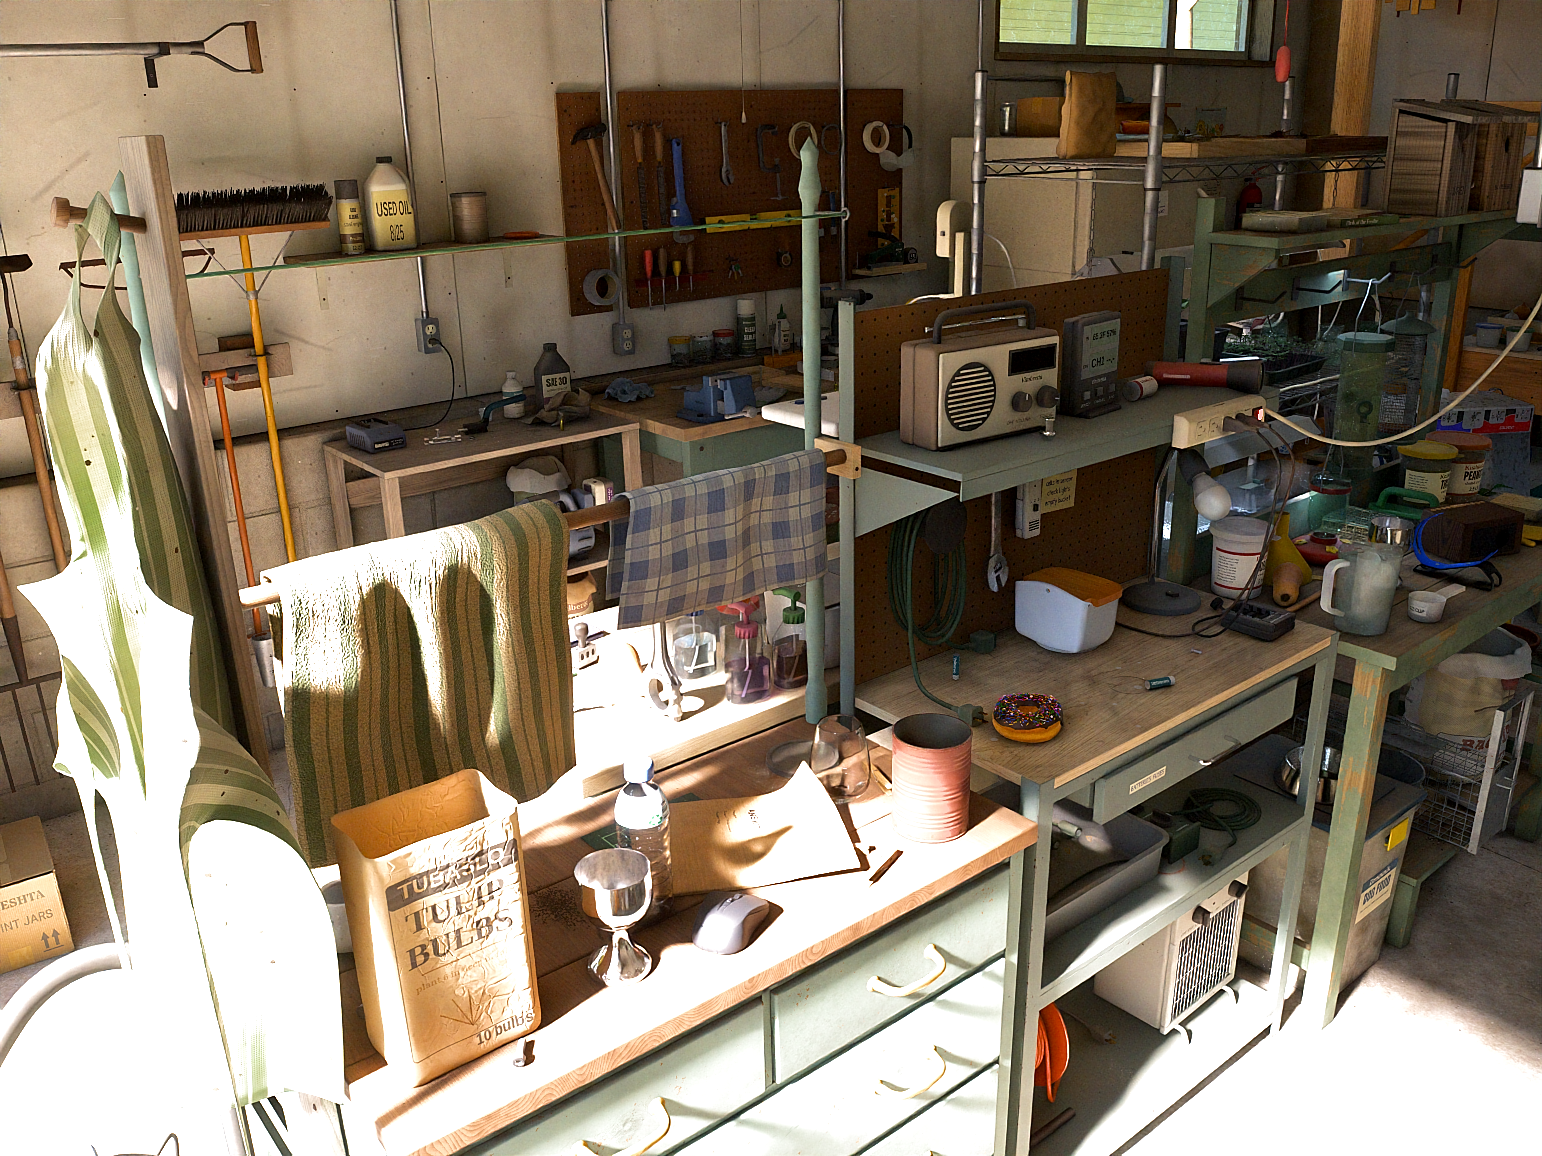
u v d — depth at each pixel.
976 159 2.591
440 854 1.200
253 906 1.193
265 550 3.640
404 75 3.637
